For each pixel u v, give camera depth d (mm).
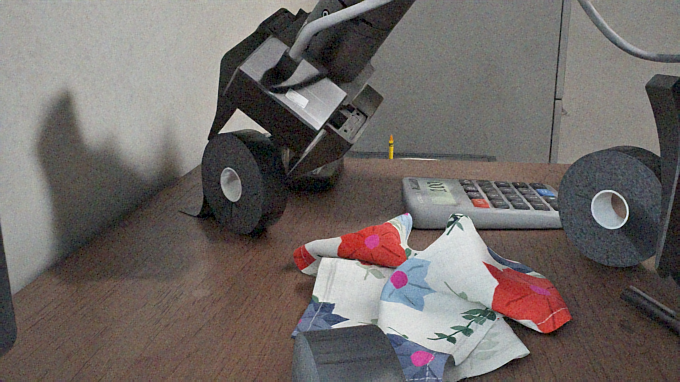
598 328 387
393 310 382
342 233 546
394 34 1625
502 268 424
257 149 515
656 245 445
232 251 508
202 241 529
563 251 505
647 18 2027
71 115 521
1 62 435
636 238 455
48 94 489
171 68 715
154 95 674
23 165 462
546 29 1572
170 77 713
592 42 2068
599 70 2087
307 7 1451
